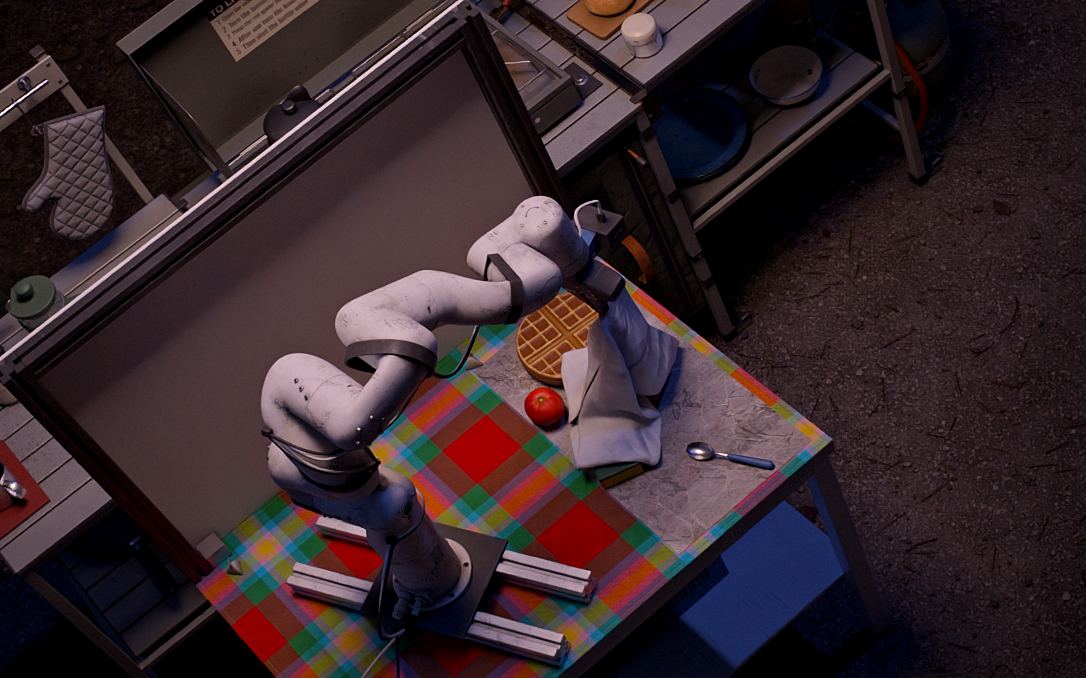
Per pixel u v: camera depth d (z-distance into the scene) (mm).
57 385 3058
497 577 3266
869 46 4318
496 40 3763
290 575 3352
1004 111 4408
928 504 3921
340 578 3320
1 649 4360
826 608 3858
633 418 3346
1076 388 3972
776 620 3625
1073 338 4038
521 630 3168
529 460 3394
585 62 3765
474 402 3495
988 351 4077
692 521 3236
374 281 3351
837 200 4401
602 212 3113
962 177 4340
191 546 3381
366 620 3307
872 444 4032
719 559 3655
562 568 3210
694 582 3647
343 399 2765
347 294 3330
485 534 3282
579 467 3308
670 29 3700
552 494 3342
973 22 4576
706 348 3420
